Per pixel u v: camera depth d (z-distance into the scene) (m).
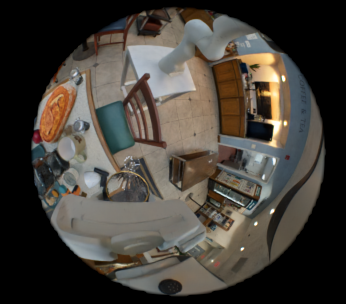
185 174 1.262
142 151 1.184
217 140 2.647
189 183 1.406
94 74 0.393
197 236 0.073
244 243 1.134
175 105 1.326
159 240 0.056
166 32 0.522
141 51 0.235
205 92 1.722
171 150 1.528
